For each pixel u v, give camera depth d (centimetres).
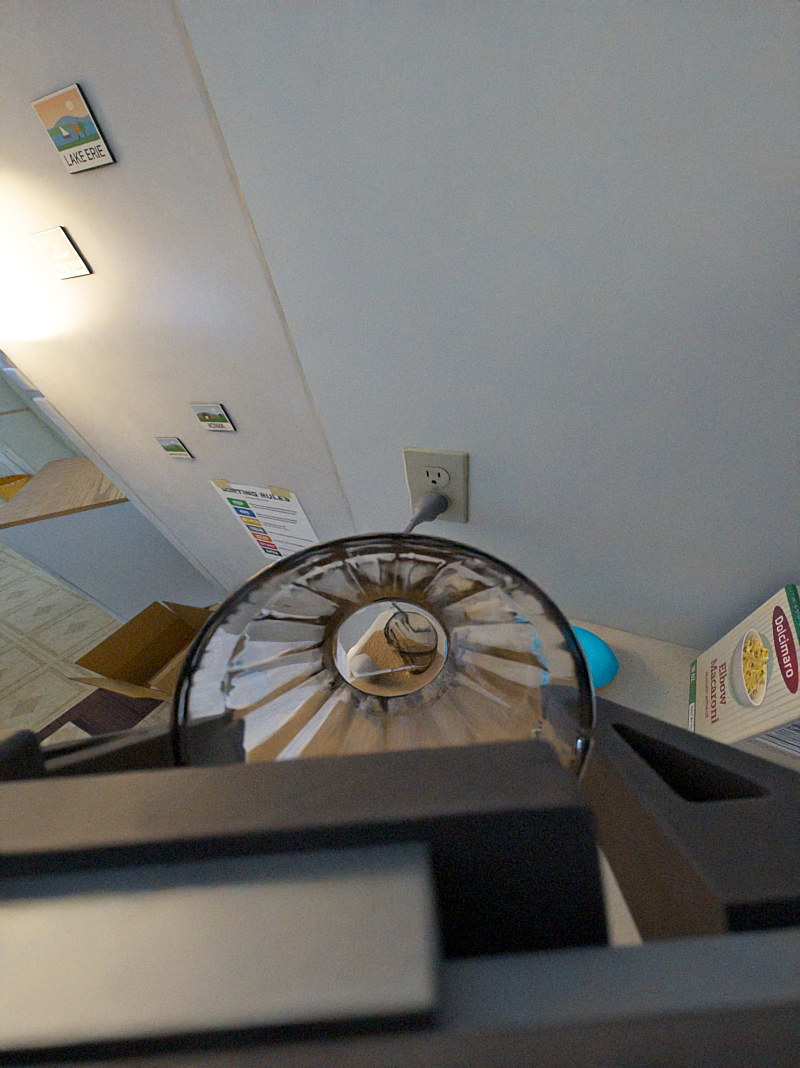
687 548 30.4
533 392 26.0
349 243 23.7
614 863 5.6
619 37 14.3
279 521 67.0
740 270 17.6
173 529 96.0
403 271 23.6
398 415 32.4
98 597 134.1
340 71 18.1
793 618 23.9
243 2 17.7
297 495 58.0
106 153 30.0
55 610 167.8
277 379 41.2
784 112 14.0
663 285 19.1
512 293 22.1
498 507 35.8
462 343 25.5
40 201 36.4
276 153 21.7
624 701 34.7
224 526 80.1
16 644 150.5
